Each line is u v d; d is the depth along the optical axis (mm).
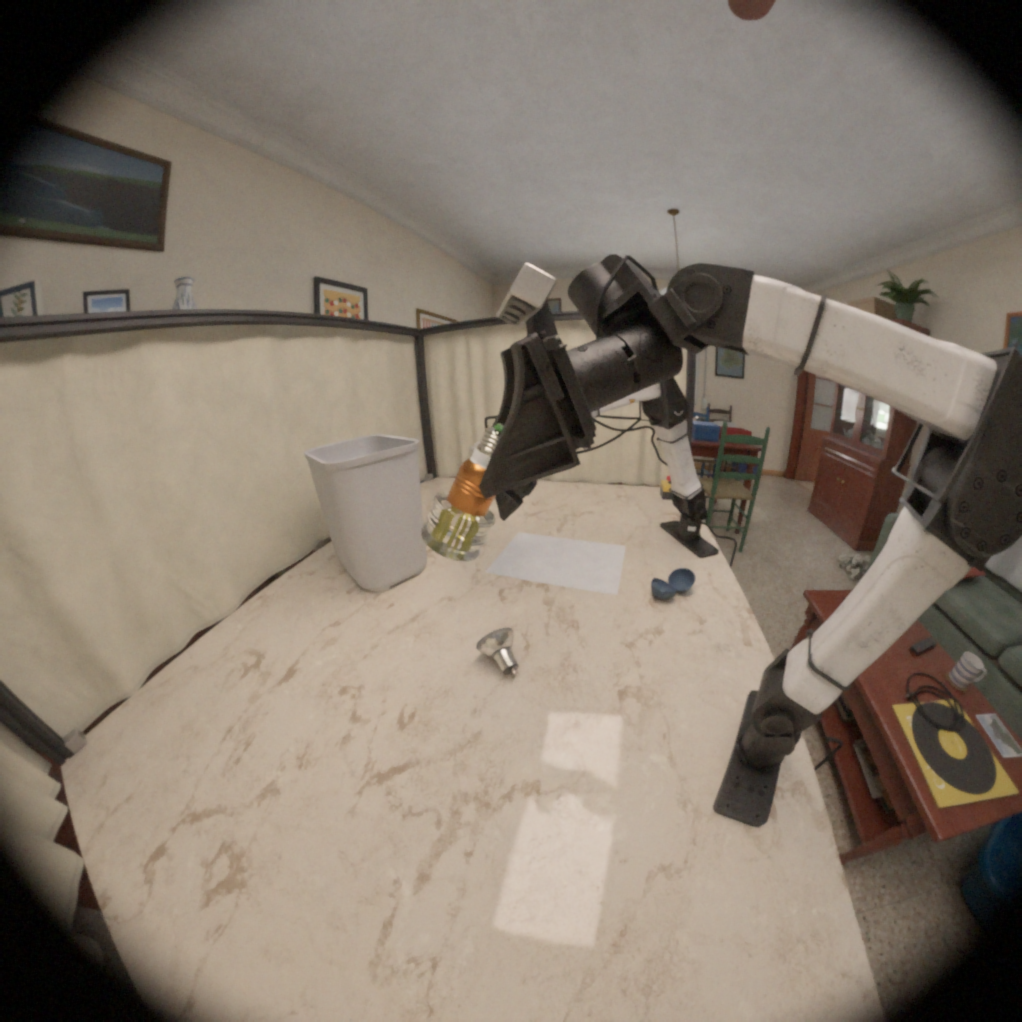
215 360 452
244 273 869
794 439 3540
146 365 291
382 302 1903
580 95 716
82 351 168
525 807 256
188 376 393
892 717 398
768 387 3483
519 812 250
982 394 62
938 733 279
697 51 356
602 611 575
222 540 523
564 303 3765
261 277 965
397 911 132
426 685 423
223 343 459
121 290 363
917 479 133
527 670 454
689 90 566
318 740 307
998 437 57
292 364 675
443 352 1228
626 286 226
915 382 99
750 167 983
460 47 425
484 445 253
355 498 535
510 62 523
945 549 98
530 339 195
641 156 1160
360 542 572
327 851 173
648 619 543
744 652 432
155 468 350
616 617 556
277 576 986
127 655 261
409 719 364
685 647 467
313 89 443
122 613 272
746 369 3488
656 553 756
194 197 475
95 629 207
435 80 580
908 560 124
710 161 1052
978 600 556
